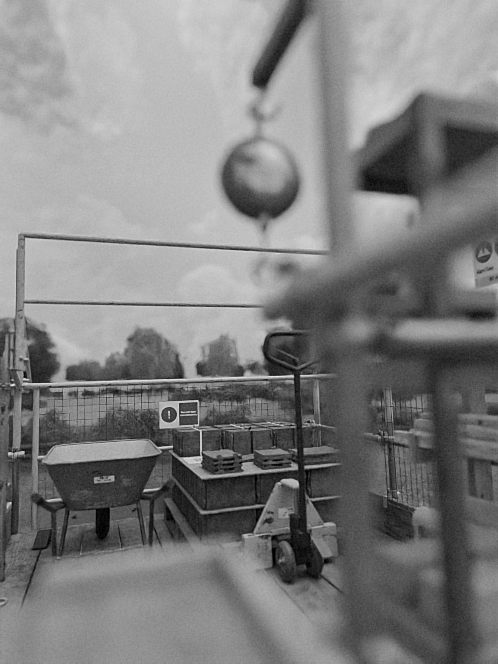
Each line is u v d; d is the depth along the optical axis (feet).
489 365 2.605
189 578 1.789
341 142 2.029
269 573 8.159
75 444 10.595
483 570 2.790
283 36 2.636
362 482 1.889
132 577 1.757
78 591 1.698
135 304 9.404
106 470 8.236
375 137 3.008
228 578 1.746
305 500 7.777
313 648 1.153
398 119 2.781
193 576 1.806
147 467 8.495
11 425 72.754
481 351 2.403
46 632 1.440
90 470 8.148
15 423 11.098
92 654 1.313
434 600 2.639
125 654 1.306
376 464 62.742
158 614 1.521
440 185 2.555
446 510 2.380
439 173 2.561
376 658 1.761
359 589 1.848
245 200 2.931
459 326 2.385
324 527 8.447
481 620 2.493
